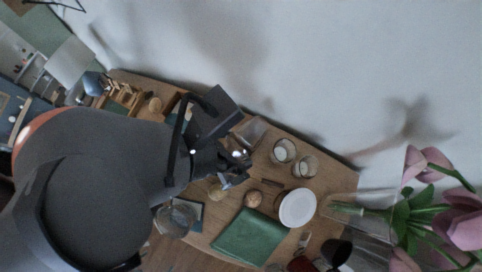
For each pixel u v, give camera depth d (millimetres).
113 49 364
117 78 504
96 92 426
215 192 271
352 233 618
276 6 101
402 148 107
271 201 299
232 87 339
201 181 325
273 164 331
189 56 286
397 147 119
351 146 251
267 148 346
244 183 319
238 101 389
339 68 129
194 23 180
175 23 187
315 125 290
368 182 320
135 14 164
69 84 238
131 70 528
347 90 148
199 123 133
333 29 85
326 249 188
